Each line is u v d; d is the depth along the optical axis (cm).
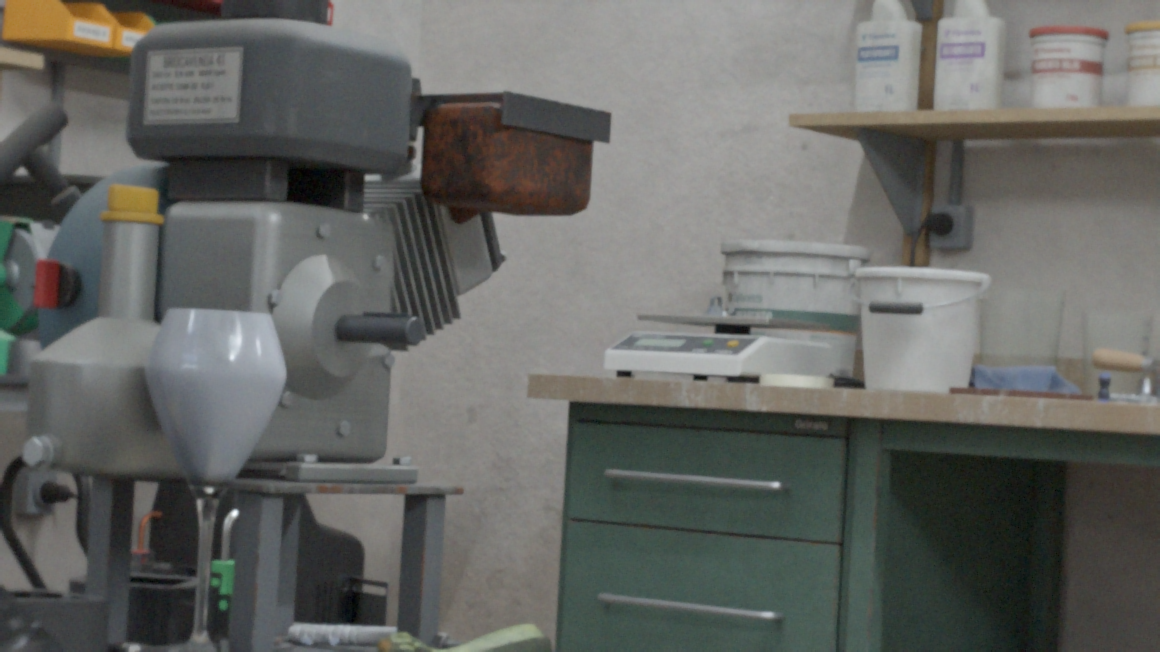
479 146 184.9
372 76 181.1
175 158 183.7
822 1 479.4
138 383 168.7
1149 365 401.7
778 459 402.3
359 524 526.2
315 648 192.3
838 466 396.0
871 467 392.6
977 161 458.8
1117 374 436.7
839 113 445.0
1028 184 452.7
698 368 417.1
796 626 398.9
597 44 509.4
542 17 517.7
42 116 188.4
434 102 190.3
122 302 172.6
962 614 422.9
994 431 381.3
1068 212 448.0
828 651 395.4
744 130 488.1
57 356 169.9
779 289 447.5
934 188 463.6
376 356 186.4
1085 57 427.5
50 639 162.9
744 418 406.6
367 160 181.6
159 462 169.4
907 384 395.0
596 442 423.0
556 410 510.7
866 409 386.7
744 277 451.2
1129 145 441.9
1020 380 415.4
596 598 421.4
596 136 192.1
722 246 456.8
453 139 186.3
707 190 492.3
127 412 168.4
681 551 412.1
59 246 183.7
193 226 181.2
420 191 189.9
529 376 424.2
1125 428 362.2
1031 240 451.8
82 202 185.6
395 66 183.0
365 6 522.5
